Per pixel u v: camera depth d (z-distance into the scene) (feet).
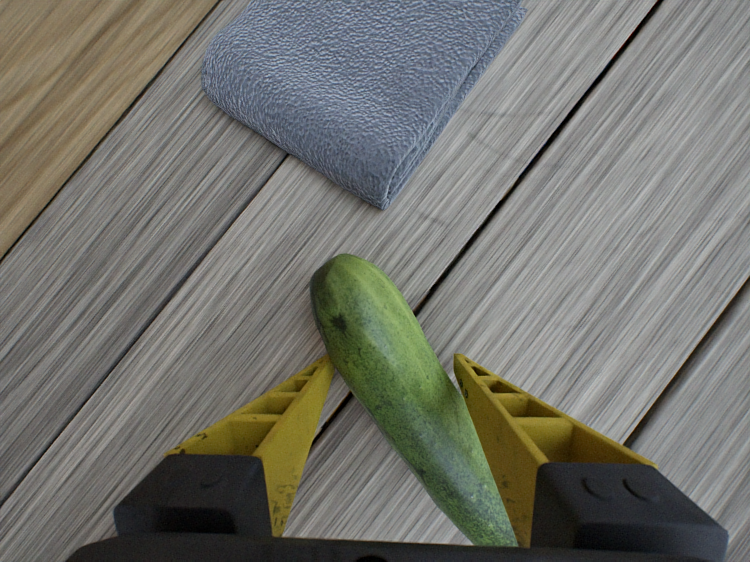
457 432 0.356
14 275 0.582
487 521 0.331
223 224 0.553
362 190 0.470
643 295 0.464
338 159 0.458
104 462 0.520
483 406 0.294
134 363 0.536
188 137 0.579
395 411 0.348
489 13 0.461
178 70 0.599
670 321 0.456
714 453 0.430
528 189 0.501
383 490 0.469
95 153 0.596
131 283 0.555
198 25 0.607
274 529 0.216
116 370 0.538
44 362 0.554
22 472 0.539
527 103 0.518
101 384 0.541
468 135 0.522
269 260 0.533
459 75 0.455
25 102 0.473
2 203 0.529
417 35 0.473
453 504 0.343
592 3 0.528
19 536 0.520
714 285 0.456
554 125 0.510
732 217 0.464
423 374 0.360
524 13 0.517
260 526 0.194
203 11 0.590
